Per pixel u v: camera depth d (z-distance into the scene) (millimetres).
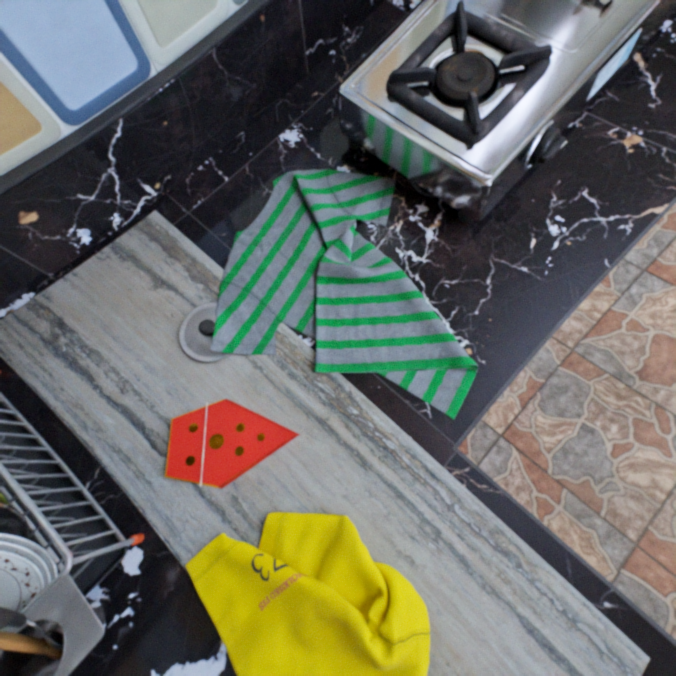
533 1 672
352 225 661
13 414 574
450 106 621
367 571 477
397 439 553
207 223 692
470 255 648
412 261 649
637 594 1148
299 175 704
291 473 544
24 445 574
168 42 592
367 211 684
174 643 493
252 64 690
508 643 478
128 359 612
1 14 469
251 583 498
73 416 586
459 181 594
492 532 512
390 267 623
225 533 524
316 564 499
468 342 597
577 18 655
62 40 512
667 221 1517
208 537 524
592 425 1289
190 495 542
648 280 1445
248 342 607
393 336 601
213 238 681
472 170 576
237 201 705
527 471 1249
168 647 492
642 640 479
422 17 679
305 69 784
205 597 501
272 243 671
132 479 553
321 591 467
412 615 464
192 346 605
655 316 1400
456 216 674
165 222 694
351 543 491
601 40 639
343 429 560
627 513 1208
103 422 581
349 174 712
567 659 473
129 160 632
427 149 594
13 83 504
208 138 710
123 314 638
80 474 560
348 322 613
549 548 506
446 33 658
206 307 629
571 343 1380
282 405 576
